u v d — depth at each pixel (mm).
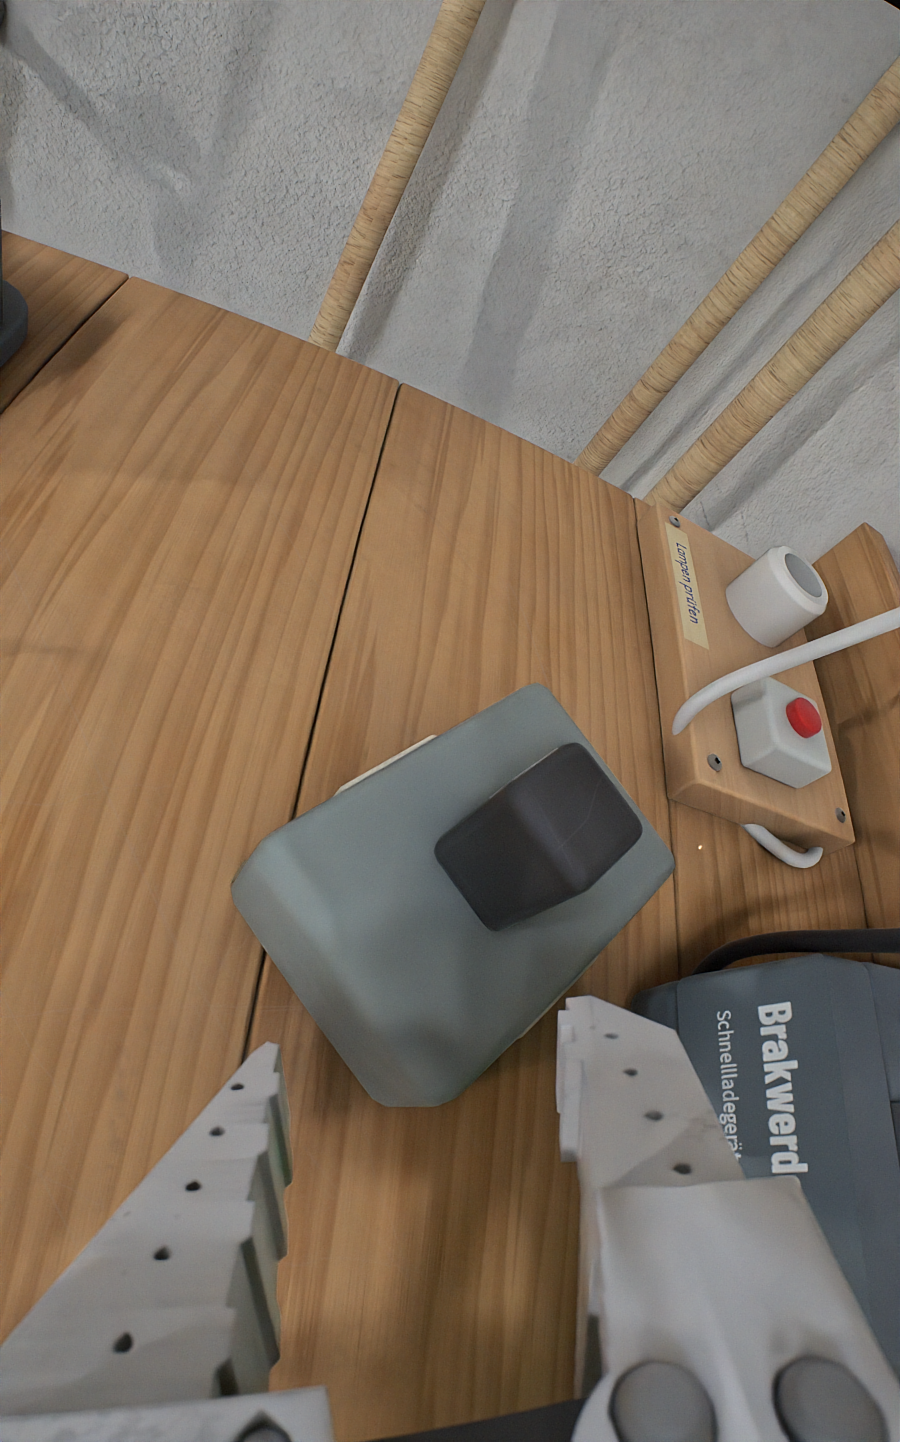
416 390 350
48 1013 157
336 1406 140
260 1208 69
